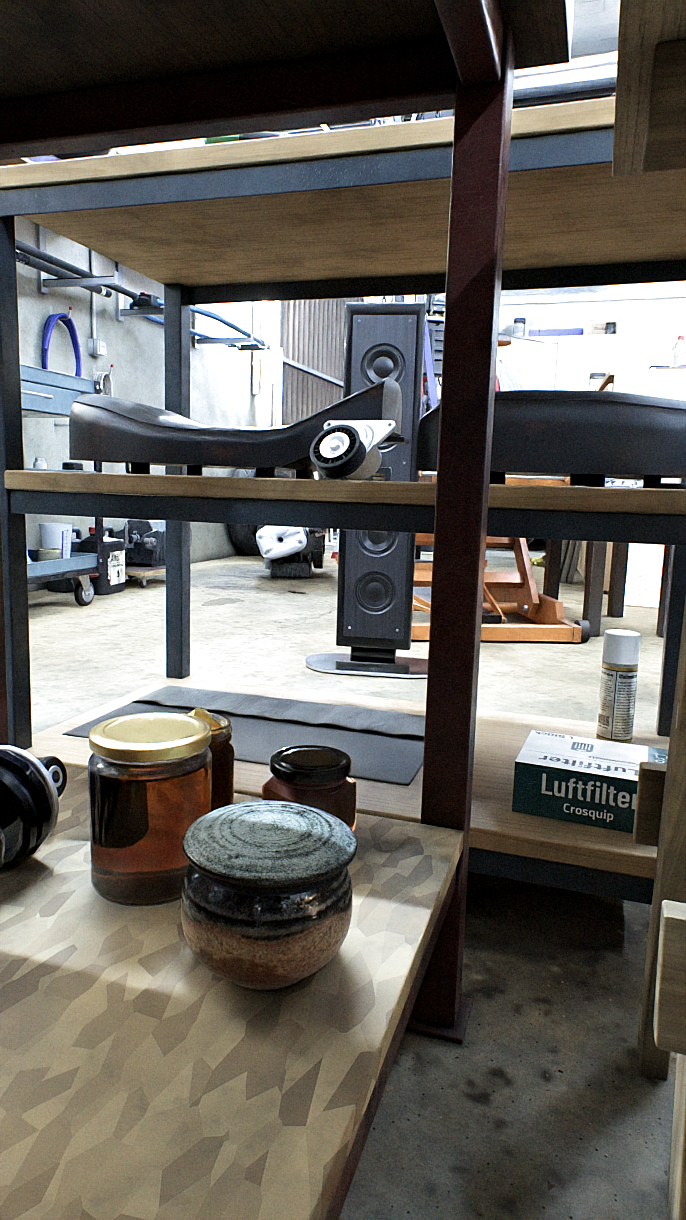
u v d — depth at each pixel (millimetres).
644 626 2924
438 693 676
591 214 974
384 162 810
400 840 661
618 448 893
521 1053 696
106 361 3704
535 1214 545
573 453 906
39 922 526
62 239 3353
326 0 570
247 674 2016
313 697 1378
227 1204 327
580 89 3926
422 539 3030
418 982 548
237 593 3460
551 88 3953
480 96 603
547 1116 628
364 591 2010
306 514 887
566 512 800
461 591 658
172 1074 396
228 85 668
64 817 687
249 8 583
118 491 955
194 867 462
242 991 461
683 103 451
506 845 862
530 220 1001
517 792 912
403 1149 593
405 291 1280
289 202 961
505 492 812
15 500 1008
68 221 1063
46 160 2882
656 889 646
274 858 439
